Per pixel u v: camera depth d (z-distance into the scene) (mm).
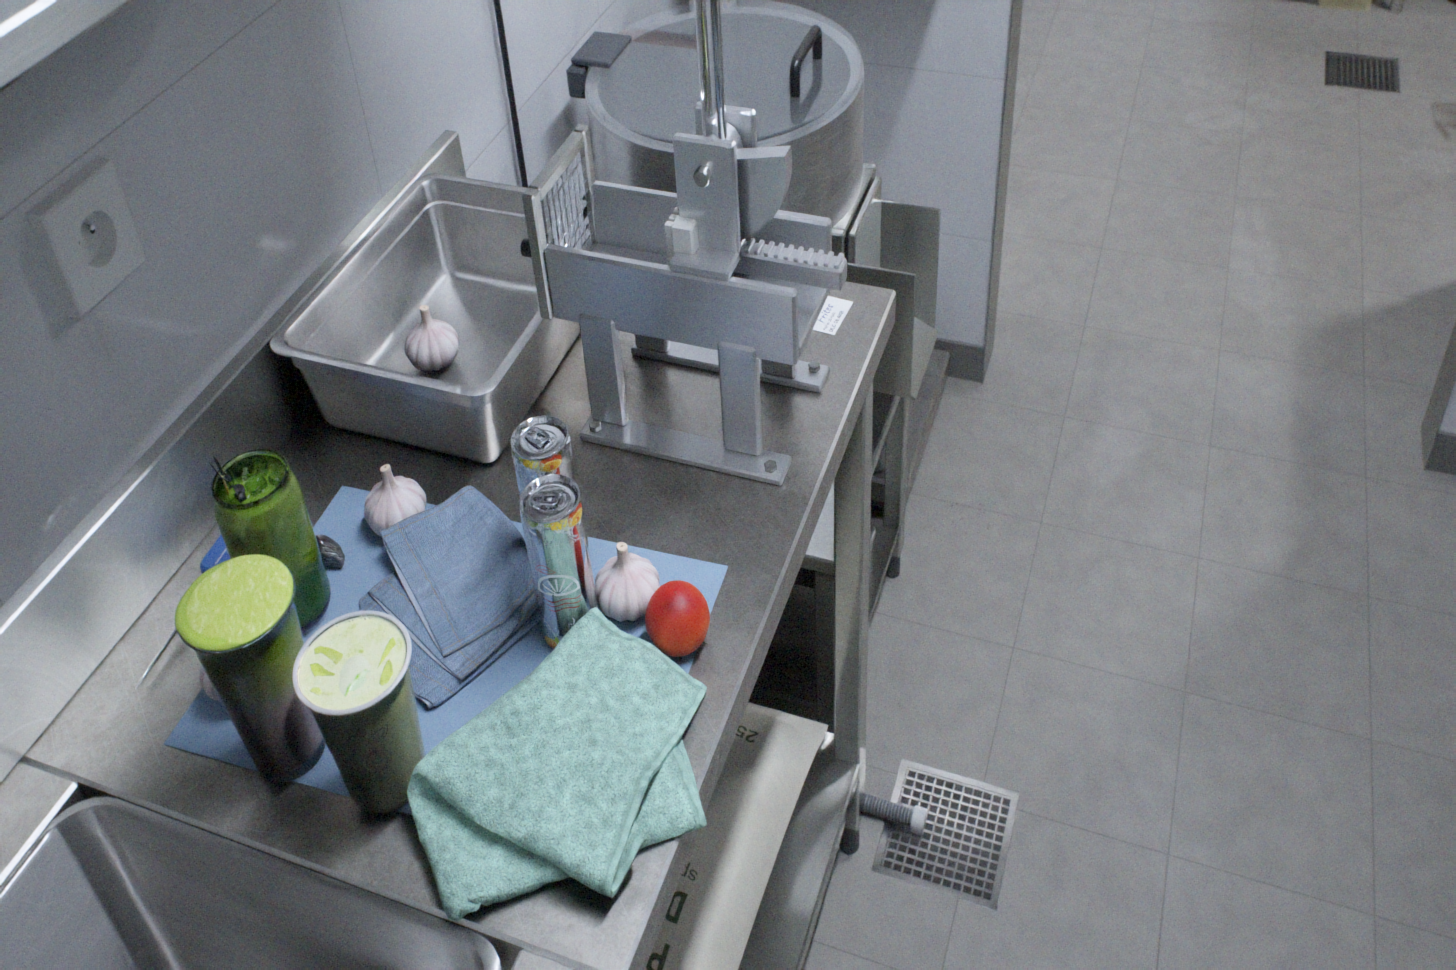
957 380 2779
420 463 1295
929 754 2112
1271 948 1843
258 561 977
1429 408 2533
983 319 2686
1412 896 1885
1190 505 2471
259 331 1289
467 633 1117
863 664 1754
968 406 2716
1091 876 1940
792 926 1685
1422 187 3187
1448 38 3718
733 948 1562
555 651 1048
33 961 1017
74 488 1106
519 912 939
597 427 1295
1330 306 2876
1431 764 2038
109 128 1080
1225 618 2272
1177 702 2153
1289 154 3333
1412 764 2040
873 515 2507
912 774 2097
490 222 1479
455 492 1261
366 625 968
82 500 1117
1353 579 2316
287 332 1287
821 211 1659
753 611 1128
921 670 2234
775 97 1895
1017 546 2425
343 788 1024
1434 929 1848
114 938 1101
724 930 1552
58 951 1041
